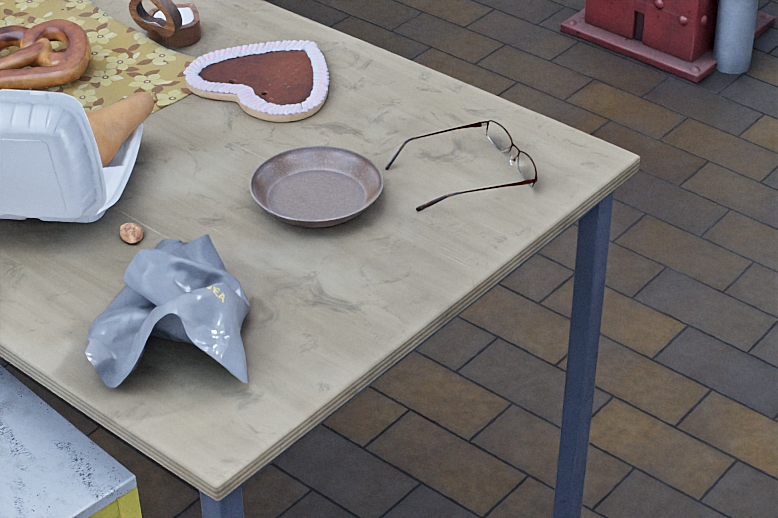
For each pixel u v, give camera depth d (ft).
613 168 5.907
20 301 5.294
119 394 4.915
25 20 6.901
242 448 4.718
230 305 5.011
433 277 5.381
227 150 6.028
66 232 5.611
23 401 5.385
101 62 6.582
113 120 5.829
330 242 5.547
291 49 6.583
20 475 5.094
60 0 7.043
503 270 5.457
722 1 11.315
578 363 6.537
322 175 5.858
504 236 5.567
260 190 5.740
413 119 6.193
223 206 5.730
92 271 5.425
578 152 5.996
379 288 5.336
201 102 6.314
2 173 5.182
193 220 5.661
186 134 6.123
